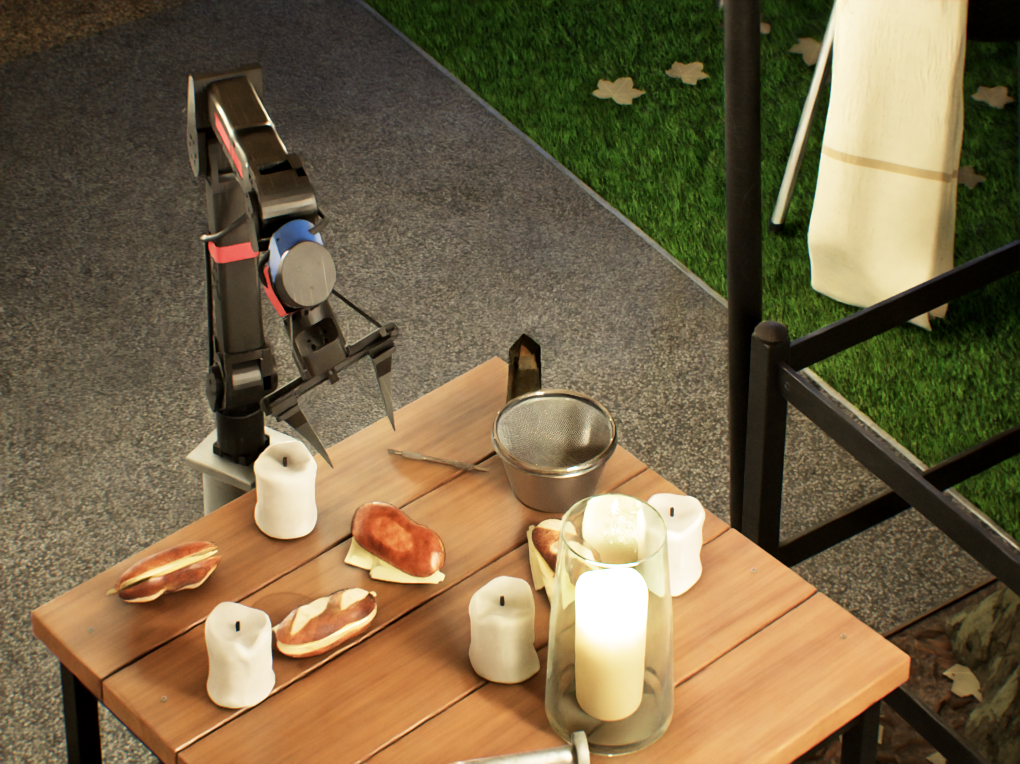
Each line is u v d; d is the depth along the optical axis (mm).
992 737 4132
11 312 5068
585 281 5157
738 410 4125
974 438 4793
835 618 3182
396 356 4969
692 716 3054
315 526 3305
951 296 4069
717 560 3260
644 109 5659
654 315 5073
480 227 5296
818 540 4105
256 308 3492
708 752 3010
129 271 5173
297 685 3089
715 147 5543
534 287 5140
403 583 3225
